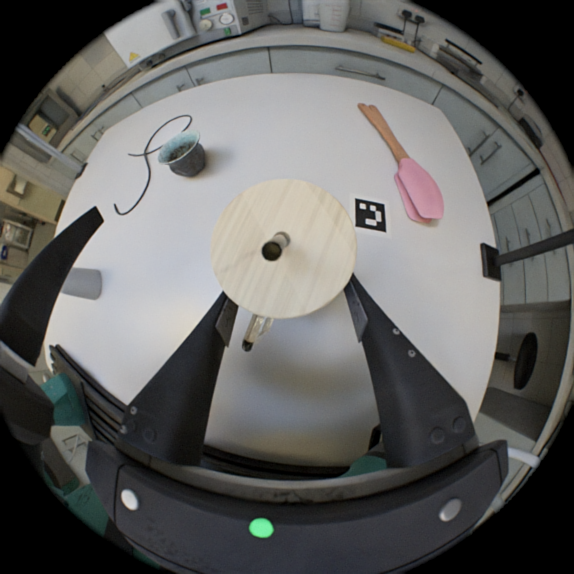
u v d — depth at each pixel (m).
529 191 0.246
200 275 0.220
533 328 0.425
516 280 0.428
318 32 0.192
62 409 0.117
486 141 0.280
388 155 0.222
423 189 0.181
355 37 0.181
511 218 0.429
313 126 0.238
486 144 0.293
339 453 0.178
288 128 0.240
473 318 0.183
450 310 0.189
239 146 0.242
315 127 0.237
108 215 0.254
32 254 1.605
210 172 0.239
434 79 0.191
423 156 0.219
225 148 0.244
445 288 0.194
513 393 0.439
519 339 0.547
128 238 0.239
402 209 0.211
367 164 0.222
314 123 0.239
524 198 0.297
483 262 0.185
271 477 0.141
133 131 0.296
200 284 0.218
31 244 1.715
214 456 0.174
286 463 0.182
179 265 0.224
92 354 0.223
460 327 0.185
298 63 0.307
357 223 0.212
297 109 0.247
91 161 0.314
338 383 0.193
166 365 0.052
